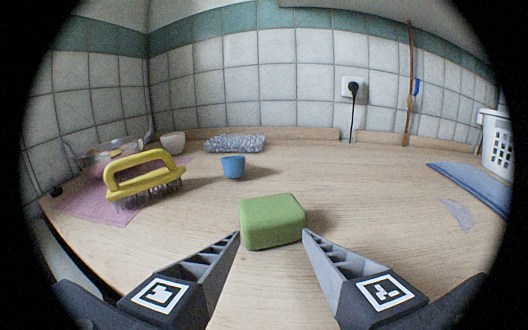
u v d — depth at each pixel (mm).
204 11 480
